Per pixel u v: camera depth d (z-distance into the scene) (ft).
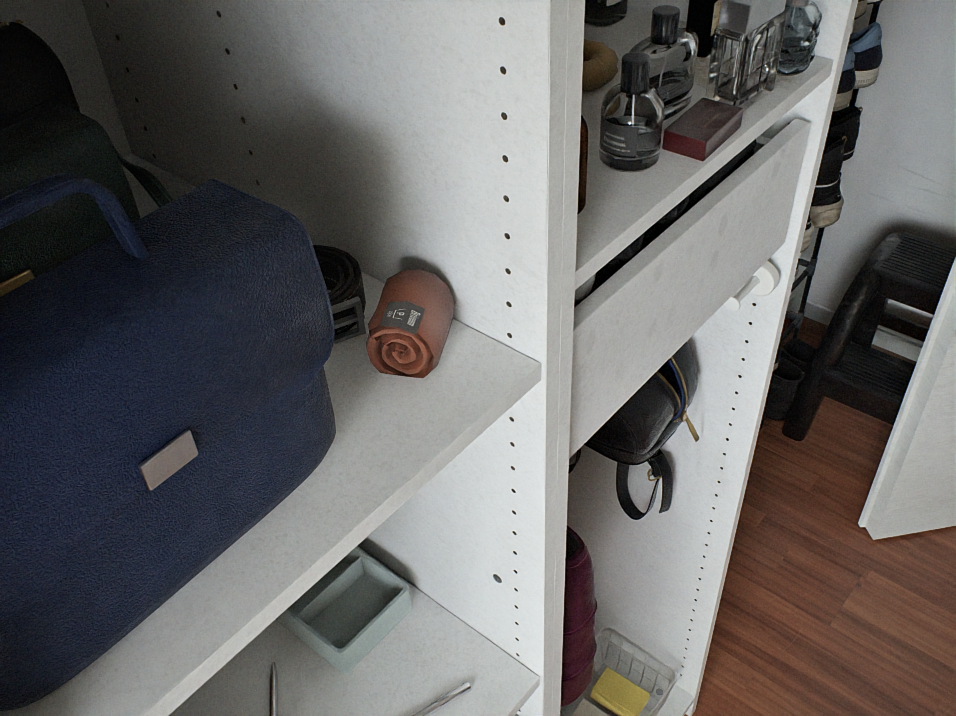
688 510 5.066
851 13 3.107
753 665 6.505
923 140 7.580
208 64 2.715
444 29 2.026
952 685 6.340
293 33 2.378
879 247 7.510
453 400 2.351
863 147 7.942
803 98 3.128
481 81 2.038
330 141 2.526
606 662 6.280
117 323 1.577
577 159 2.127
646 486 5.195
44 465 1.505
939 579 6.956
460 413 2.316
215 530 1.926
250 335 1.760
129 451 1.626
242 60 2.591
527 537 2.991
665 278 2.916
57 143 2.268
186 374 1.671
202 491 1.847
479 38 1.974
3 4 2.821
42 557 1.561
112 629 1.801
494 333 2.510
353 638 3.476
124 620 1.817
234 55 2.603
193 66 2.774
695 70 3.187
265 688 3.503
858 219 8.334
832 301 8.979
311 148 2.603
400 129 2.306
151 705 1.776
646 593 5.784
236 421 1.808
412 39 2.108
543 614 3.207
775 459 7.885
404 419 2.309
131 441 1.621
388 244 2.610
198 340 1.673
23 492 1.489
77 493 1.570
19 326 1.581
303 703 3.452
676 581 5.502
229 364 1.740
